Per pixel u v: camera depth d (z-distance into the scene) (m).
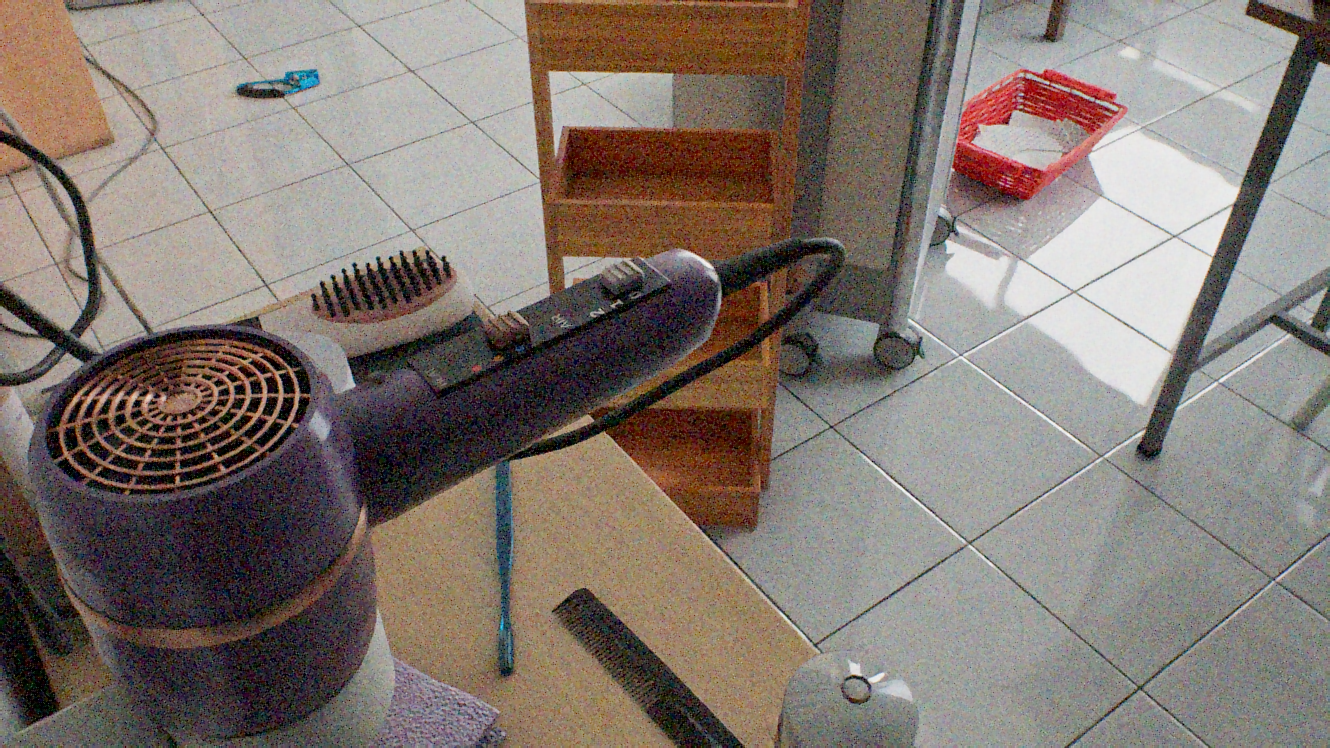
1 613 0.747
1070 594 1.622
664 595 0.688
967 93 2.686
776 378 1.614
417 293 0.833
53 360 0.562
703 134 1.465
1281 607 1.605
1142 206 2.339
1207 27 2.936
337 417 0.324
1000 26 2.943
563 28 1.198
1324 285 1.865
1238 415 1.888
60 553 0.302
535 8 1.185
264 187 2.398
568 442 0.514
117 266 2.196
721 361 0.521
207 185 2.404
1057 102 2.517
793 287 1.862
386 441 0.349
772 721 0.626
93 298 0.593
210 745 0.354
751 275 0.430
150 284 2.155
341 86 2.717
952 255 2.216
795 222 1.704
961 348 2.014
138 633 0.309
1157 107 2.635
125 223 2.301
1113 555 1.674
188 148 2.513
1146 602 1.612
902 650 1.554
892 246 1.695
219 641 0.313
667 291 0.398
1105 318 2.074
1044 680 1.519
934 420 1.881
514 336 0.371
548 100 1.345
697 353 1.616
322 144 2.524
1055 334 2.042
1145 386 1.941
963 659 1.543
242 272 2.181
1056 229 2.279
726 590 0.691
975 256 2.214
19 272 2.183
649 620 0.675
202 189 2.393
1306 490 1.766
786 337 1.922
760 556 1.674
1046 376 1.960
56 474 0.292
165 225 2.297
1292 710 1.485
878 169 1.620
